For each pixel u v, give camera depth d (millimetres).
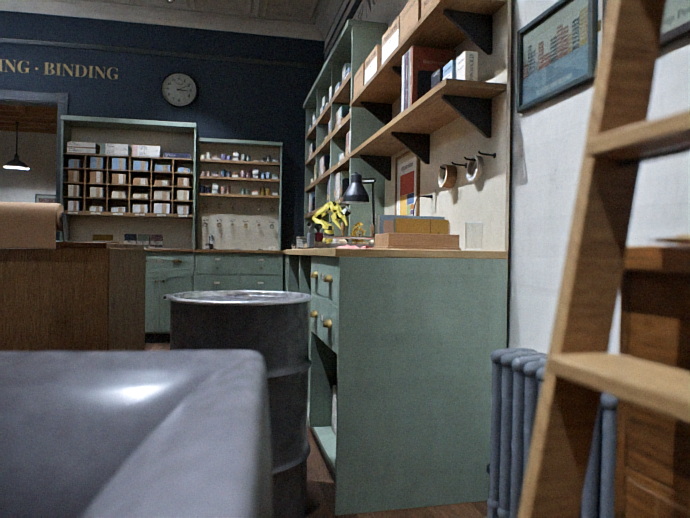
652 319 728
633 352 762
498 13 1952
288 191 5629
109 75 5223
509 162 1893
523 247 1835
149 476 414
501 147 1923
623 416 779
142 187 5171
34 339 2668
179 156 5132
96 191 4956
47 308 2680
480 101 1986
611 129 622
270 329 1594
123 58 5250
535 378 1417
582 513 1195
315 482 2023
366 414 1786
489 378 1885
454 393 1856
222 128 5471
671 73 1221
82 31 5163
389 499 1808
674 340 691
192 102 5381
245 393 592
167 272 5005
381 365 1796
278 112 5596
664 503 701
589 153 605
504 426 1545
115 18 5210
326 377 2346
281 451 1625
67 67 5136
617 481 788
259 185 5525
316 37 5653
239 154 5477
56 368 768
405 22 2321
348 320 1769
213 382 676
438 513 1791
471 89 1886
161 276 4993
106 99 5220
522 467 1481
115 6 5137
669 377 496
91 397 733
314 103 5048
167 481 387
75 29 5149
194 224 5149
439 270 1838
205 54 5396
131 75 5269
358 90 3143
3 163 10062
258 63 5530
